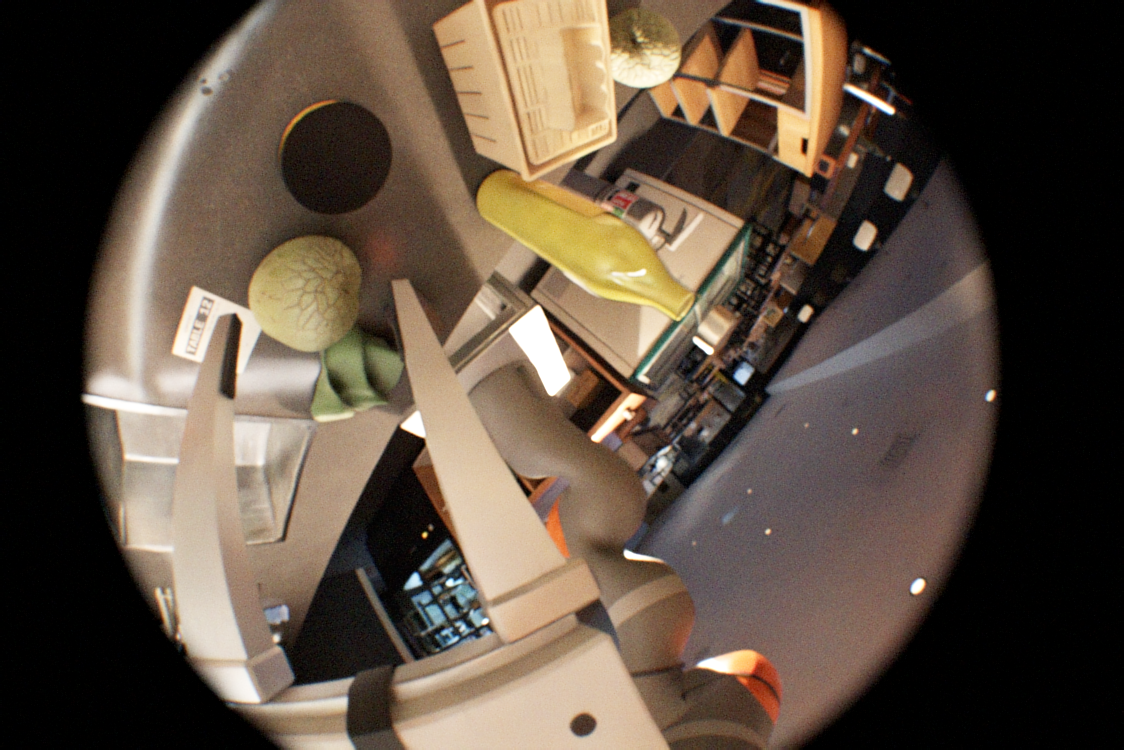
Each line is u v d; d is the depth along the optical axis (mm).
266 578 473
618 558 461
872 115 2065
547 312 2049
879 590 892
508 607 57
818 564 1721
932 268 1708
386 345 354
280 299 181
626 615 371
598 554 484
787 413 6891
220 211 156
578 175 1301
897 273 2933
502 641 54
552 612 59
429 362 91
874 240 3995
